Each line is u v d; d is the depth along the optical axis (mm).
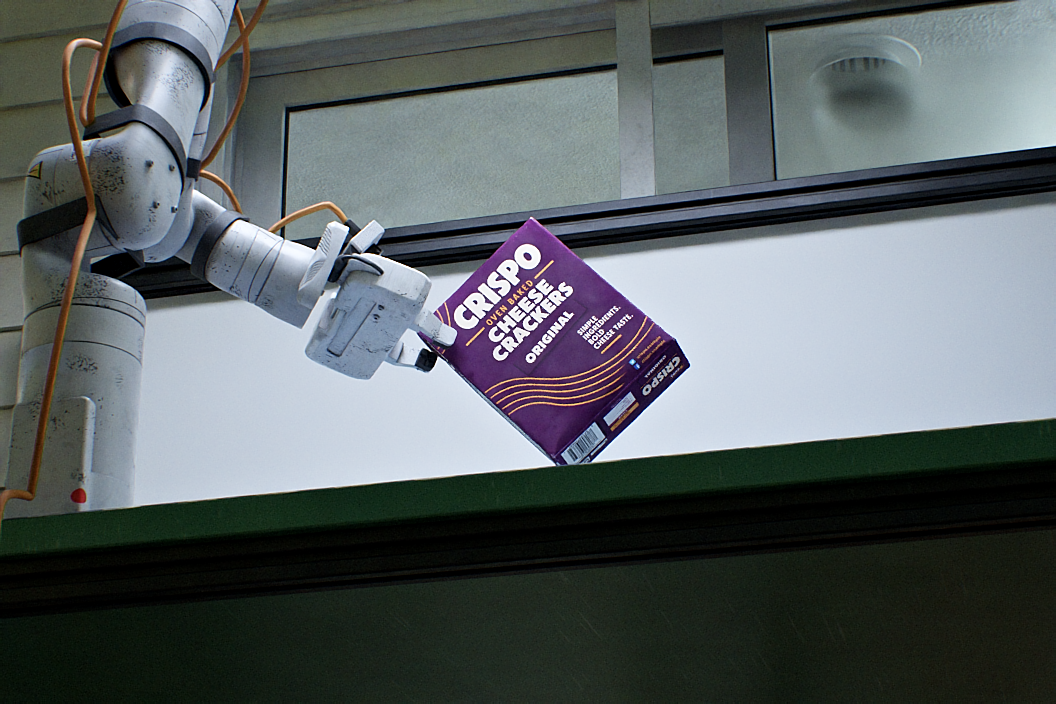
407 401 2721
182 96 1816
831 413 2574
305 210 2202
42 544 1588
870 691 1940
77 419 1636
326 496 1545
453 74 3088
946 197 2627
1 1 3236
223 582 1551
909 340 2585
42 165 1739
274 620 1740
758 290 2659
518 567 1521
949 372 2557
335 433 2729
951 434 1447
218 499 1567
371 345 2180
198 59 1844
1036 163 2597
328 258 2099
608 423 2100
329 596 1684
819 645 1809
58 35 3191
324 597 1686
